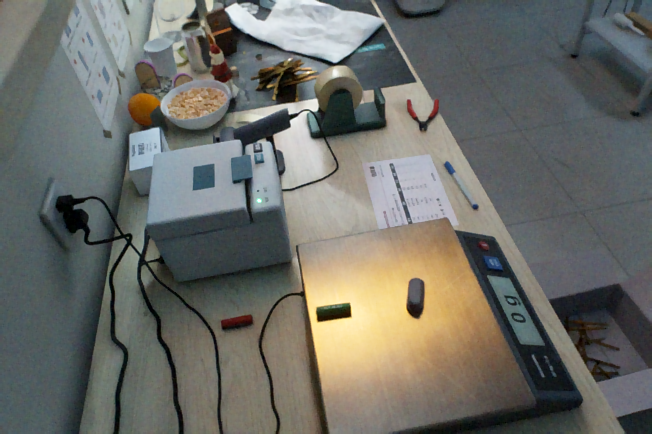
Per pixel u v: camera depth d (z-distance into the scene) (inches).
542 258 76.43
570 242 78.16
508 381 23.73
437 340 25.50
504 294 28.75
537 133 97.34
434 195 37.75
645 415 59.35
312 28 57.59
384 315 26.76
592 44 118.85
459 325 26.00
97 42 43.41
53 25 12.79
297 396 27.66
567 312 67.91
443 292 27.49
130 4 55.58
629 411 51.67
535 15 131.15
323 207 37.77
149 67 50.09
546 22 128.07
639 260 74.81
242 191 30.42
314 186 39.48
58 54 34.98
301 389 27.93
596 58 114.45
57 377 27.27
